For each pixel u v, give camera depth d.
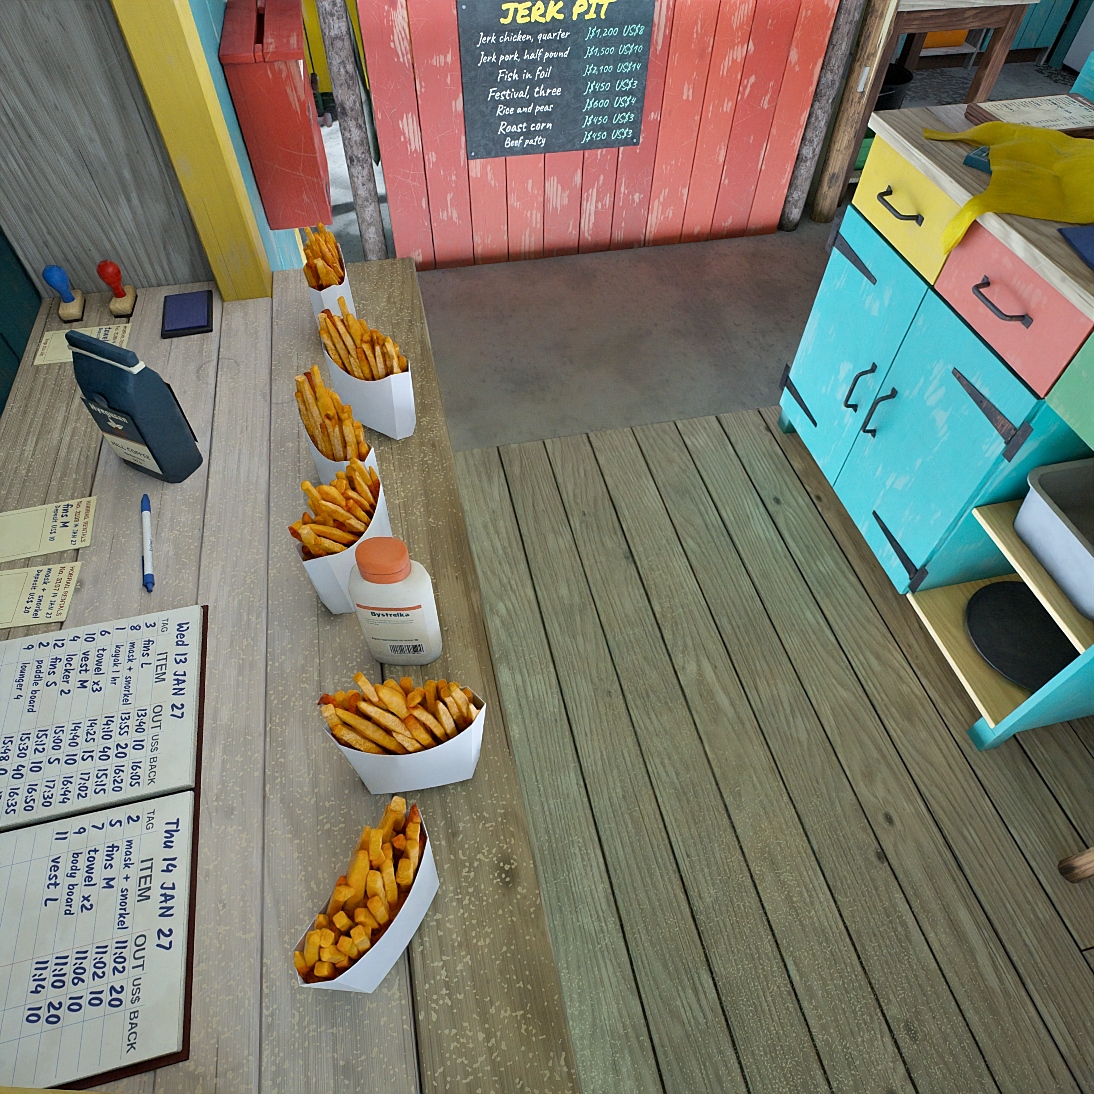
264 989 0.537
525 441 2.219
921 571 1.680
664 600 1.862
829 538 1.998
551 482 2.114
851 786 1.574
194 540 0.796
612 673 1.731
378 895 0.465
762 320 2.626
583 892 1.430
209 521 0.813
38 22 0.835
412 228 2.654
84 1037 0.509
